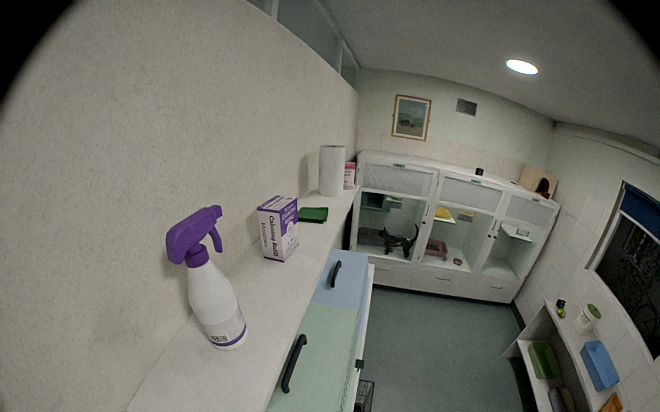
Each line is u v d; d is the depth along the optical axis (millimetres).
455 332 2192
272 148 593
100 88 96
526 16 271
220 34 231
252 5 261
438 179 1811
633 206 684
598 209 1097
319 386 491
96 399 143
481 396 1563
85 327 150
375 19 712
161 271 295
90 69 65
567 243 1557
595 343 887
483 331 2193
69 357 116
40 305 83
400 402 1580
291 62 524
